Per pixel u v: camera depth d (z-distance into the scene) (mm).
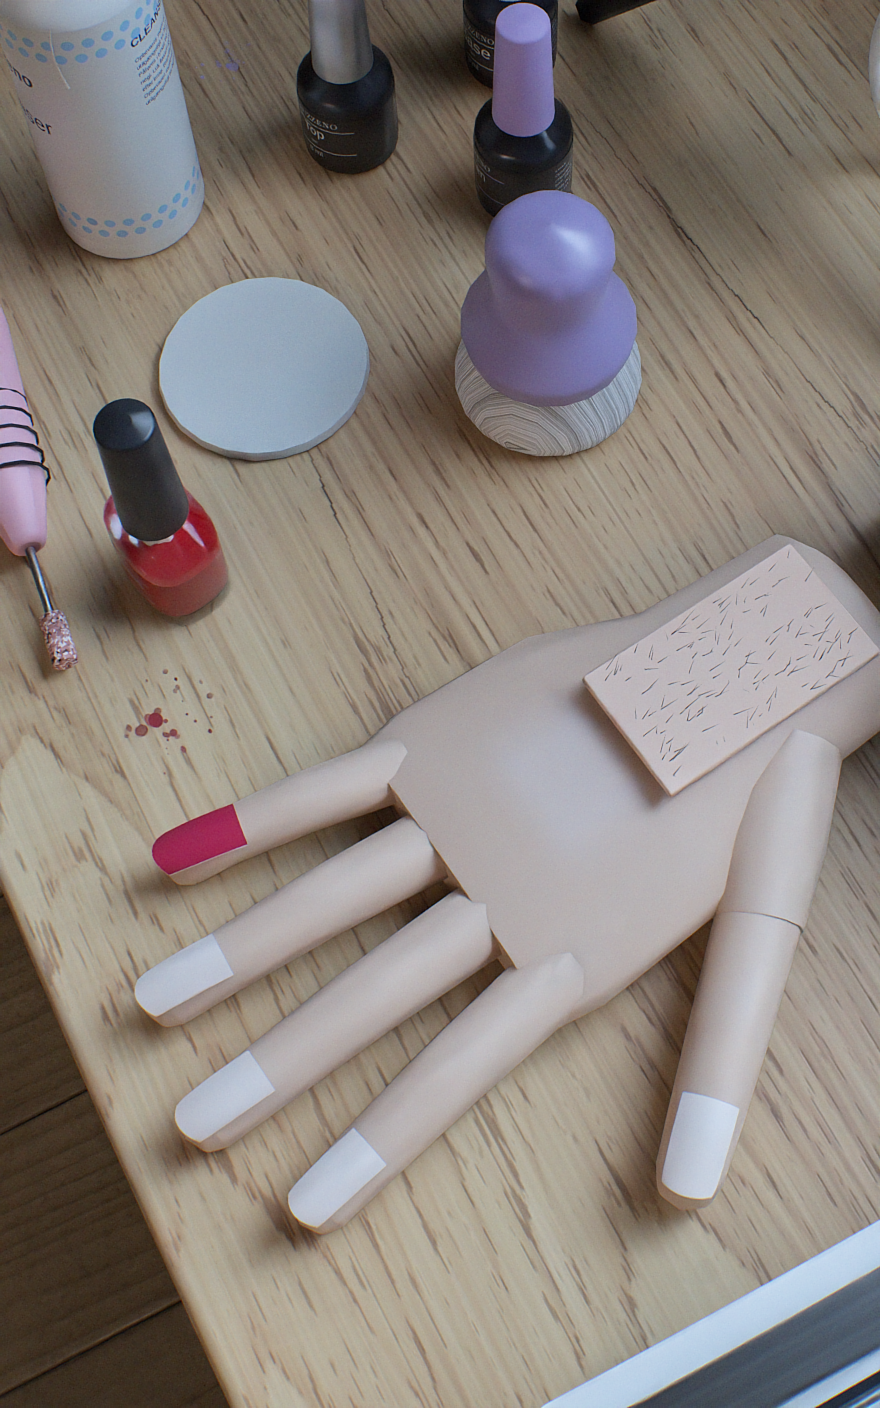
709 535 486
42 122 477
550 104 501
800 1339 315
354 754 434
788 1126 413
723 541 485
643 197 539
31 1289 1077
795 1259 399
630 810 419
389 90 522
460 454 496
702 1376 311
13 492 471
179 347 506
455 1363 387
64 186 499
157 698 460
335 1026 401
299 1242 398
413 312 518
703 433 501
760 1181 407
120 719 457
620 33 570
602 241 449
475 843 419
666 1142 398
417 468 494
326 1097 414
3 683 461
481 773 425
